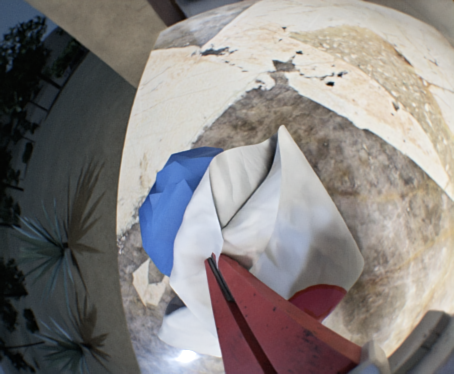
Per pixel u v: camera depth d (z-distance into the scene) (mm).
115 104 1707
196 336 123
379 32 135
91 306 1263
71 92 3328
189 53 271
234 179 114
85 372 1235
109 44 932
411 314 71
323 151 158
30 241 939
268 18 228
